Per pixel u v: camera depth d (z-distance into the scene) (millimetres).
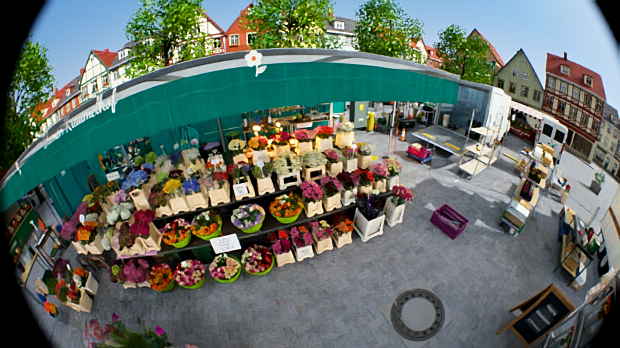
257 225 2209
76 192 2320
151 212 1826
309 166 3061
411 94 1233
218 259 1993
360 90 1061
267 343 1339
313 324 1583
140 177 1803
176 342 1047
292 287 2016
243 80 780
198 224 2082
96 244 1323
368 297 1861
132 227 1472
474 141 5185
